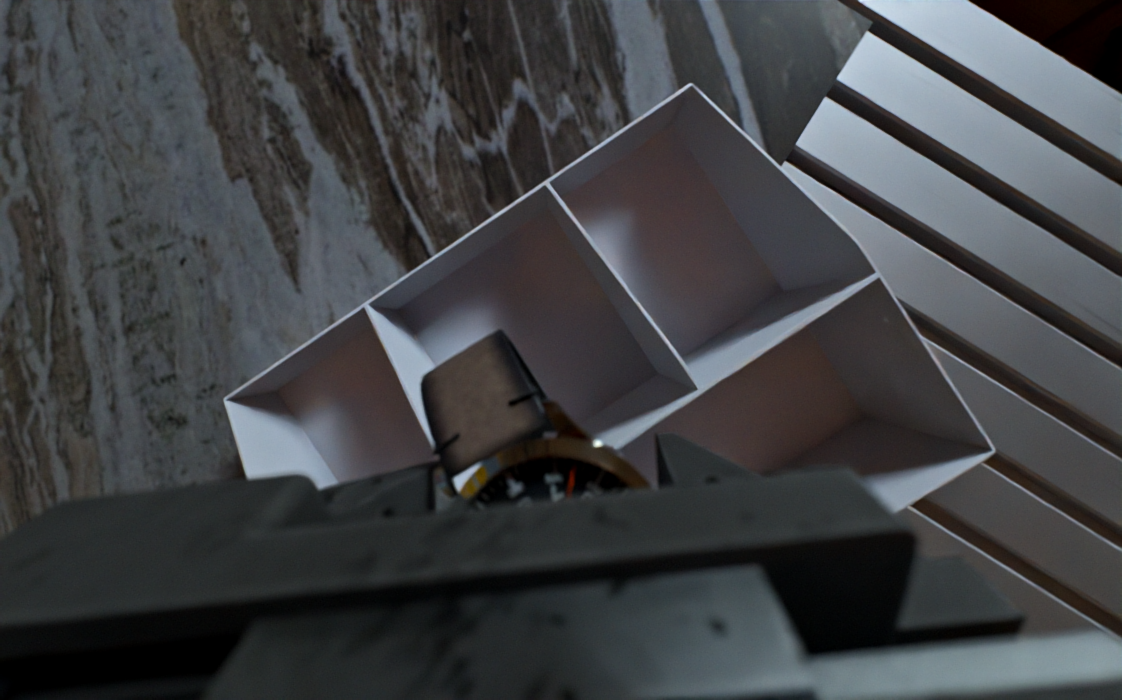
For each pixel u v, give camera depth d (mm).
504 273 211
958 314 214
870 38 213
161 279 220
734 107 212
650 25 212
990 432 214
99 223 220
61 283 221
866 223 214
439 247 216
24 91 220
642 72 213
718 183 205
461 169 216
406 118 216
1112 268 221
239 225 219
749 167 176
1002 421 214
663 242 210
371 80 216
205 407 220
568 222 184
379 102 216
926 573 52
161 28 218
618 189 210
